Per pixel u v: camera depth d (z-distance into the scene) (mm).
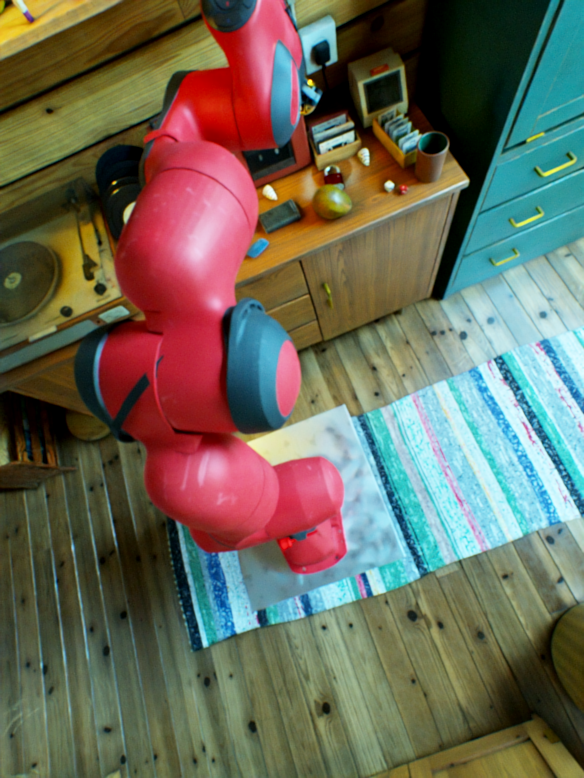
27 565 1625
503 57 801
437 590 1328
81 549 1602
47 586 1583
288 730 1290
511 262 1566
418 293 1414
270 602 893
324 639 1347
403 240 1077
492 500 1373
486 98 893
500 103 857
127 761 1352
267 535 588
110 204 911
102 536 1602
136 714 1388
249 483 410
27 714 1456
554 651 1190
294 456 982
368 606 1352
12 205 1057
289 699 1315
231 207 351
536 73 773
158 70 899
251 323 331
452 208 1025
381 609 1342
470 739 1200
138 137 1014
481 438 1440
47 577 1594
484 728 1201
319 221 972
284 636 1373
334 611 1368
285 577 902
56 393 1145
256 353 321
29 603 1576
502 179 1041
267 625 1389
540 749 1019
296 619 1382
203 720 1344
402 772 1127
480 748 1100
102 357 353
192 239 315
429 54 1036
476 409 1474
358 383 1594
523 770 988
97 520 1627
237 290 1013
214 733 1327
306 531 796
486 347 1540
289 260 959
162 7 807
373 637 1322
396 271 1216
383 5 959
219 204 340
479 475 1405
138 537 1574
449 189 933
